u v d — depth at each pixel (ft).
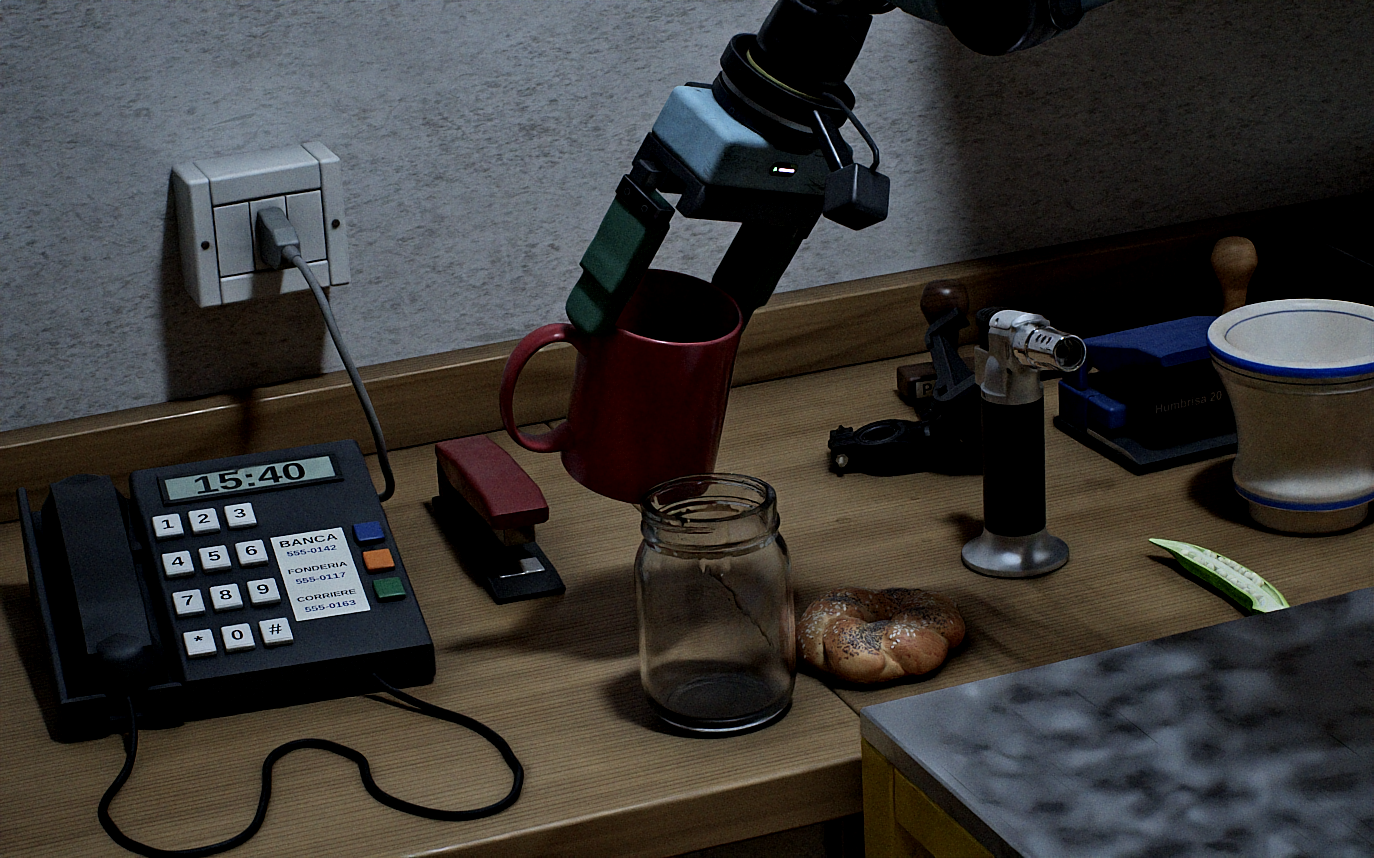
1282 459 6.092
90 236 6.546
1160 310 7.399
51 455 6.559
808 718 5.547
